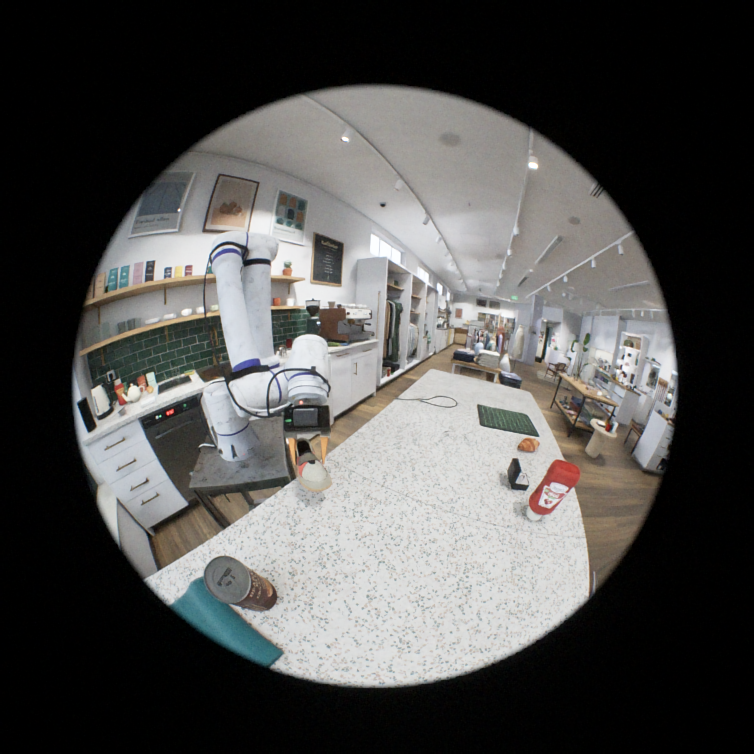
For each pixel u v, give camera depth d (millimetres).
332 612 150
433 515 353
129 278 412
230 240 392
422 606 162
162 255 608
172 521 646
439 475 471
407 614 150
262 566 203
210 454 583
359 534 310
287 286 1878
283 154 774
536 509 275
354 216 2328
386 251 3661
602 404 2644
